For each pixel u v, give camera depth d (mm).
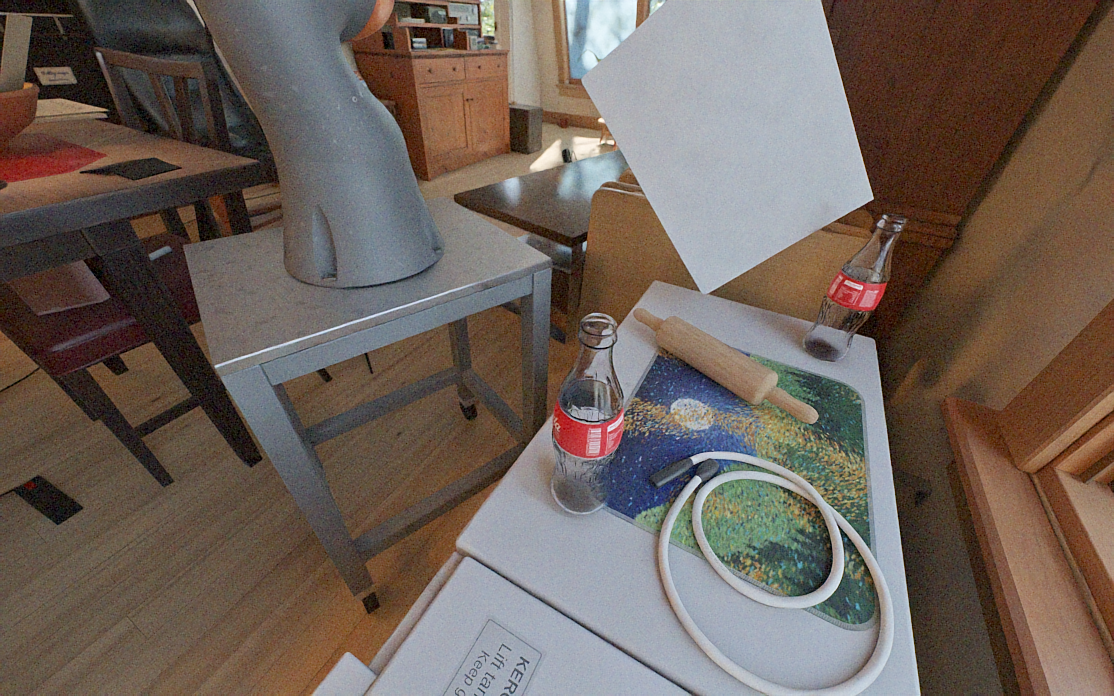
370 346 554
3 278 640
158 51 1938
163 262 1067
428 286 596
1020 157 701
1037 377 465
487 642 267
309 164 515
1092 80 587
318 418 1273
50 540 953
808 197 475
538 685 250
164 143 880
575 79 5003
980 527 405
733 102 425
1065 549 382
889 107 762
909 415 758
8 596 860
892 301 905
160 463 1040
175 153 822
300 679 770
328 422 993
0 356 1441
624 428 414
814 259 682
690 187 478
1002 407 529
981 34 668
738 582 295
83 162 743
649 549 319
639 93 440
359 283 581
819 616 285
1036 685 301
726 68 410
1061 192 566
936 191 792
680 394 456
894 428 797
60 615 837
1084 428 400
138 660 784
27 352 803
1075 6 612
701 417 430
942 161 766
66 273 853
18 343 822
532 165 3702
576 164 2067
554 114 5272
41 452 1139
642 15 4132
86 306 897
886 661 263
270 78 449
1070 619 333
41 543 947
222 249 664
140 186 665
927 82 723
